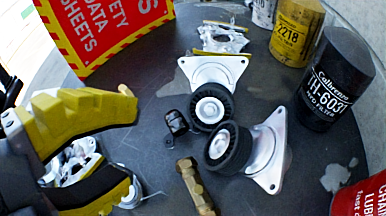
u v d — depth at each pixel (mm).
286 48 251
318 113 175
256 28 359
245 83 265
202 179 192
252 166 145
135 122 101
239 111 238
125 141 230
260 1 303
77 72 296
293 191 165
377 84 130
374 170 124
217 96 192
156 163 208
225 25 352
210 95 198
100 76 318
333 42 113
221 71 200
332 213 122
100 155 206
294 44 233
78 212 56
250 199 170
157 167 205
